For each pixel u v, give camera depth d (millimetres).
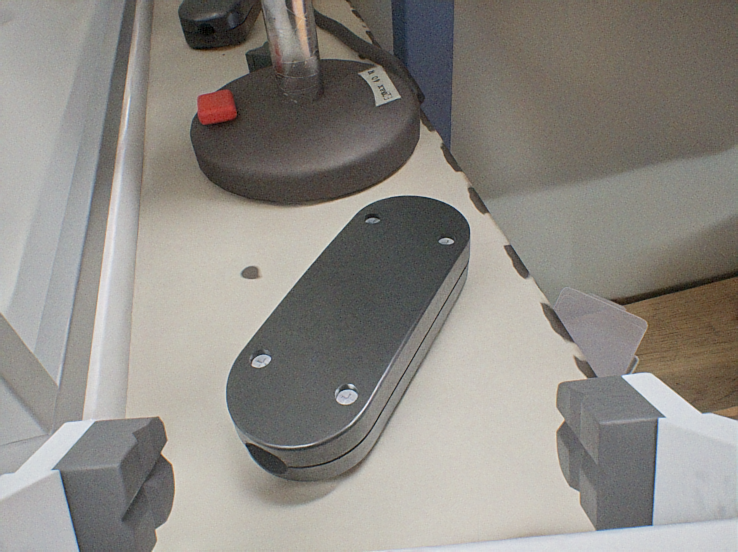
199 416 146
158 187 221
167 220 205
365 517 125
